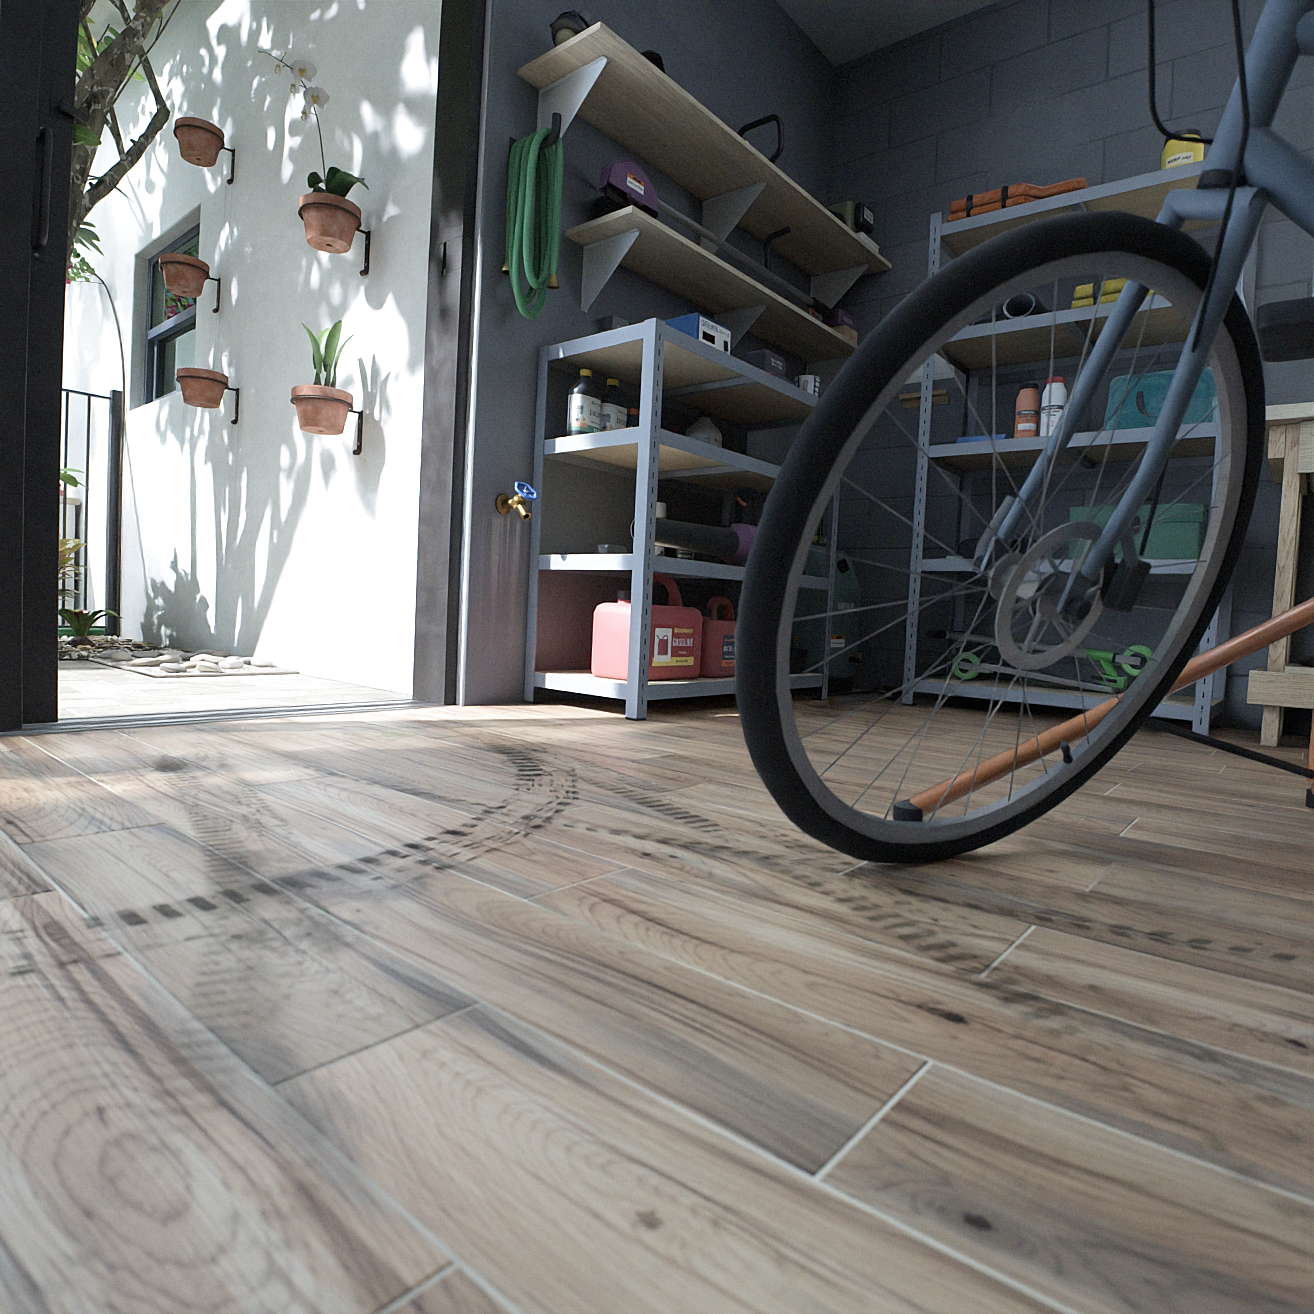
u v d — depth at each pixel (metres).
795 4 3.034
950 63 3.068
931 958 0.677
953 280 0.630
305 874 0.806
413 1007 0.553
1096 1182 0.402
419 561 2.225
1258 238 2.459
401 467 2.400
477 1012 0.551
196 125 2.984
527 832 1.001
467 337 2.127
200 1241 0.336
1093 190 2.372
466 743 1.608
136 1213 0.349
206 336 3.328
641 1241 0.354
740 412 2.843
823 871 0.902
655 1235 0.358
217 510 3.262
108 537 4.015
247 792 1.122
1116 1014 0.587
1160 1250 0.356
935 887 0.864
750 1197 0.385
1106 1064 0.517
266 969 0.596
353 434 2.573
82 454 4.470
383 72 2.453
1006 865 0.955
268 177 2.958
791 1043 0.531
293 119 2.832
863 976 0.637
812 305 3.128
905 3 2.992
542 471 2.269
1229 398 0.842
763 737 0.750
